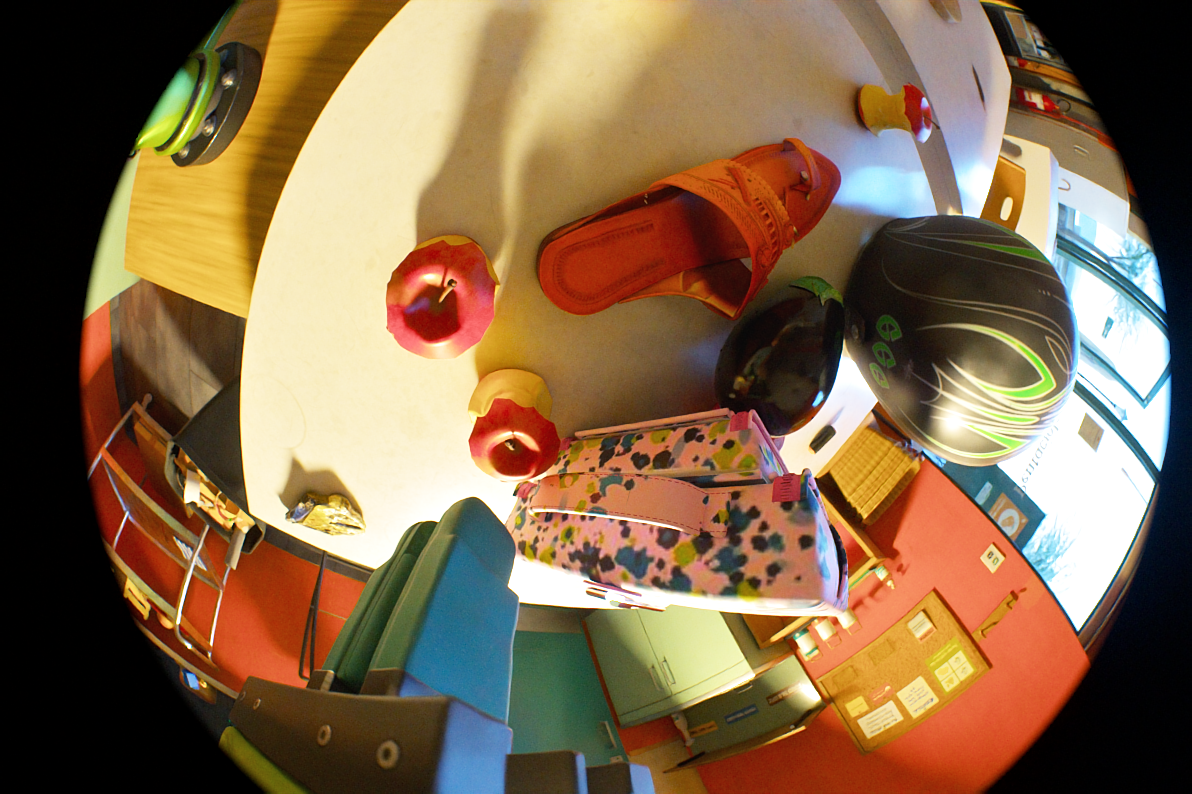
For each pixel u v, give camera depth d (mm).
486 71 132
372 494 250
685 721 1399
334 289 165
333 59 146
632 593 177
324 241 148
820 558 120
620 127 176
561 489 185
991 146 262
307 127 181
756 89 178
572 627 1850
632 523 183
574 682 1471
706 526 152
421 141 143
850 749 707
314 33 106
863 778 509
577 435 271
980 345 150
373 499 253
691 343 276
